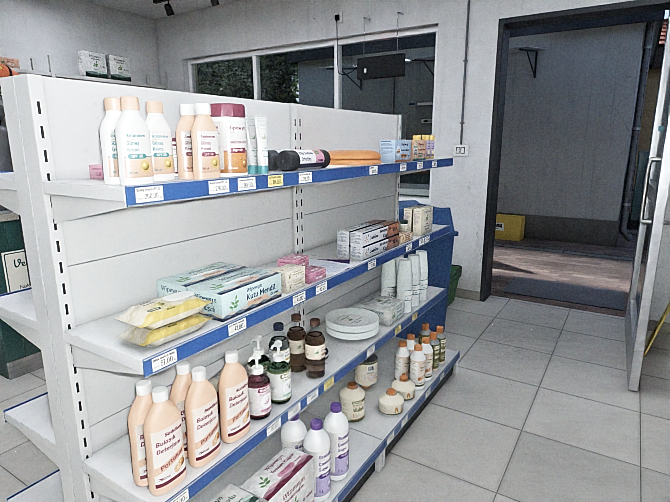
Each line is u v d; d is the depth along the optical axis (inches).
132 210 47.51
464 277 150.15
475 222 144.89
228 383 46.92
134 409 40.99
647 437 80.06
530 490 67.93
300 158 52.12
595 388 96.02
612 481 69.69
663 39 353.89
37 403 55.79
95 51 182.95
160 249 50.94
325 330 77.30
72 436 45.55
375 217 93.56
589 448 77.21
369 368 83.13
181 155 41.19
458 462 73.90
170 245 52.00
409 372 89.49
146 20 199.80
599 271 182.90
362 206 88.47
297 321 62.12
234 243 60.52
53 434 49.84
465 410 88.23
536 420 85.02
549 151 233.22
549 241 238.41
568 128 226.86
